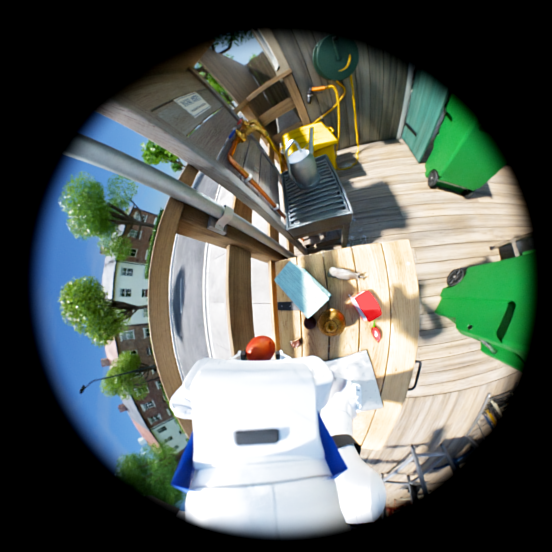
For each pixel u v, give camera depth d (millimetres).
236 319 367
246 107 376
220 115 171
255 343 175
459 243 336
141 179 78
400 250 273
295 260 478
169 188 124
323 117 504
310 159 379
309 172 441
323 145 520
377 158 656
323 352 390
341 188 451
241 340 370
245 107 374
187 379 80
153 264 135
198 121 119
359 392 279
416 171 460
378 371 274
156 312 134
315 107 413
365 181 763
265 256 545
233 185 276
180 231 234
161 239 146
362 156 740
